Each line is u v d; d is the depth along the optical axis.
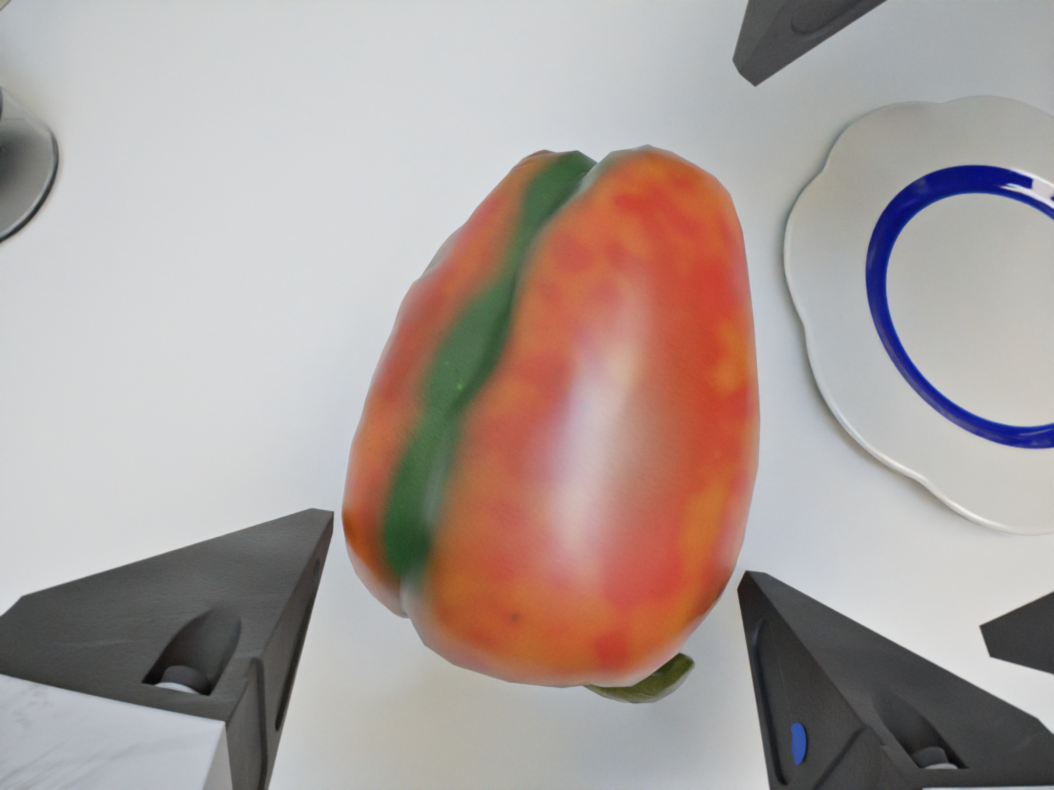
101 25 0.321
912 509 0.238
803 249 0.248
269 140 0.293
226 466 0.255
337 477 0.252
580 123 0.287
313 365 0.264
